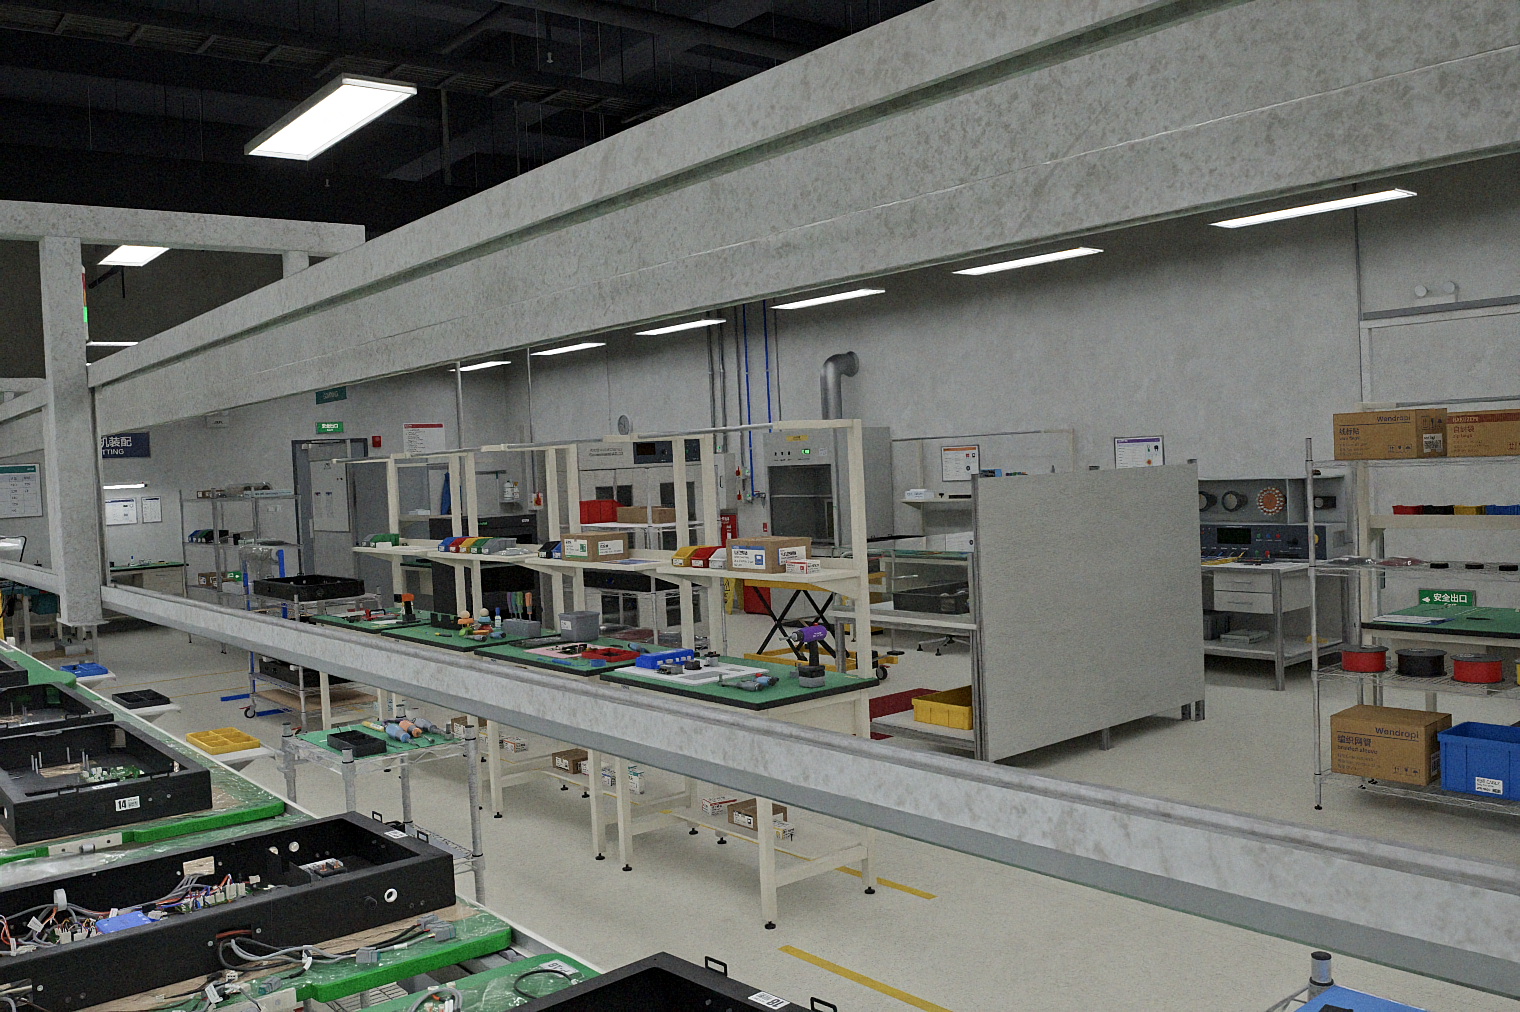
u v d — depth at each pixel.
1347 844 0.345
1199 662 7.177
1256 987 3.643
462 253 0.739
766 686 4.557
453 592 9.721
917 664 9.620
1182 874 0.366
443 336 1.299
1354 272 8.371
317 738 3.487
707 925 4.391
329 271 0.857
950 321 11.207
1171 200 0.639
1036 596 6.246
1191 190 0.630
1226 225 8.076
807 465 12.497
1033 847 0.410
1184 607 7.080
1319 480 8.510
